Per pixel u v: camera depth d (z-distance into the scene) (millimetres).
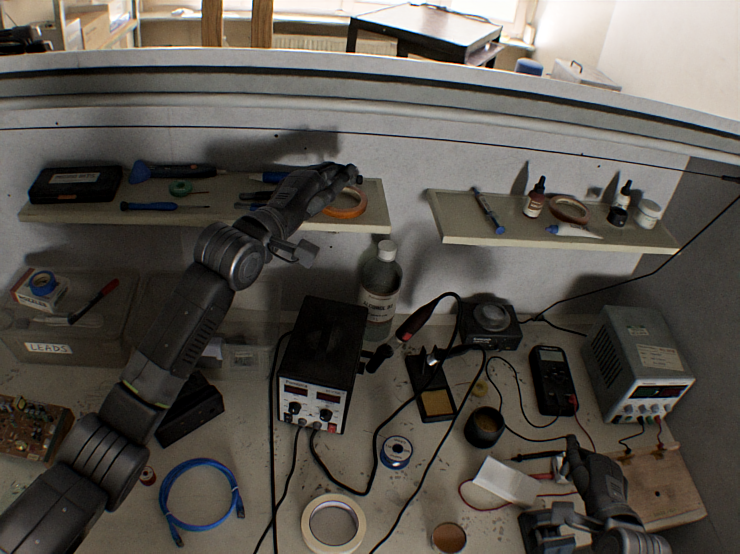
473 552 732
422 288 1107
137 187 815
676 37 2030
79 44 1876
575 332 1142
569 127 544
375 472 834
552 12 3160
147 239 964
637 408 912
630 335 943
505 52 3629
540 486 791
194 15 3158
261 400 929
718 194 842
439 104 510
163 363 546
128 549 665
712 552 744
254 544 710
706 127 564
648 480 837
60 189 745
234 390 939
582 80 2411
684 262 944
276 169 889
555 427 941
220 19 753
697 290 900
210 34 767
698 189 901
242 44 3457
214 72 471
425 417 917
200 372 878
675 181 963
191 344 566
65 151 818
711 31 1788
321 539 731
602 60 2705
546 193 964
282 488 794
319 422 866
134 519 707
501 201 933
